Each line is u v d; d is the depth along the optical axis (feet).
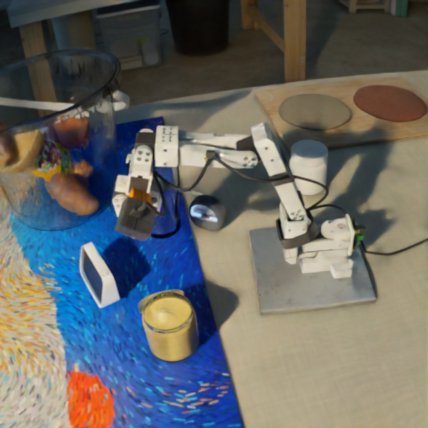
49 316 2.515
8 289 2.672
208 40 11.277
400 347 2.246
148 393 2.150
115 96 2.645
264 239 2.836
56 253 2.880
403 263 2.662
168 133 2.145
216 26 11.116
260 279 2.610
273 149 2.108
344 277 2.577
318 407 2.051
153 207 1.978
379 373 2.150
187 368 2.246
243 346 2.337
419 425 1.909
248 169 3.413
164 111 4.114
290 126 3.737
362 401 2.048
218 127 3.858
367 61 10.997
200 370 2.234
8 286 2.690
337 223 2.537
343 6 14.432
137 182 2.156
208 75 10.687
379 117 3.764
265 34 12.511
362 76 4.464
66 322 2.482
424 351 2.209
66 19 9.842
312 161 3.001
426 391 2.038
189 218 3.065
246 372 2.224
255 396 2.123
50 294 2.634
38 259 2.849
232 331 2.409
